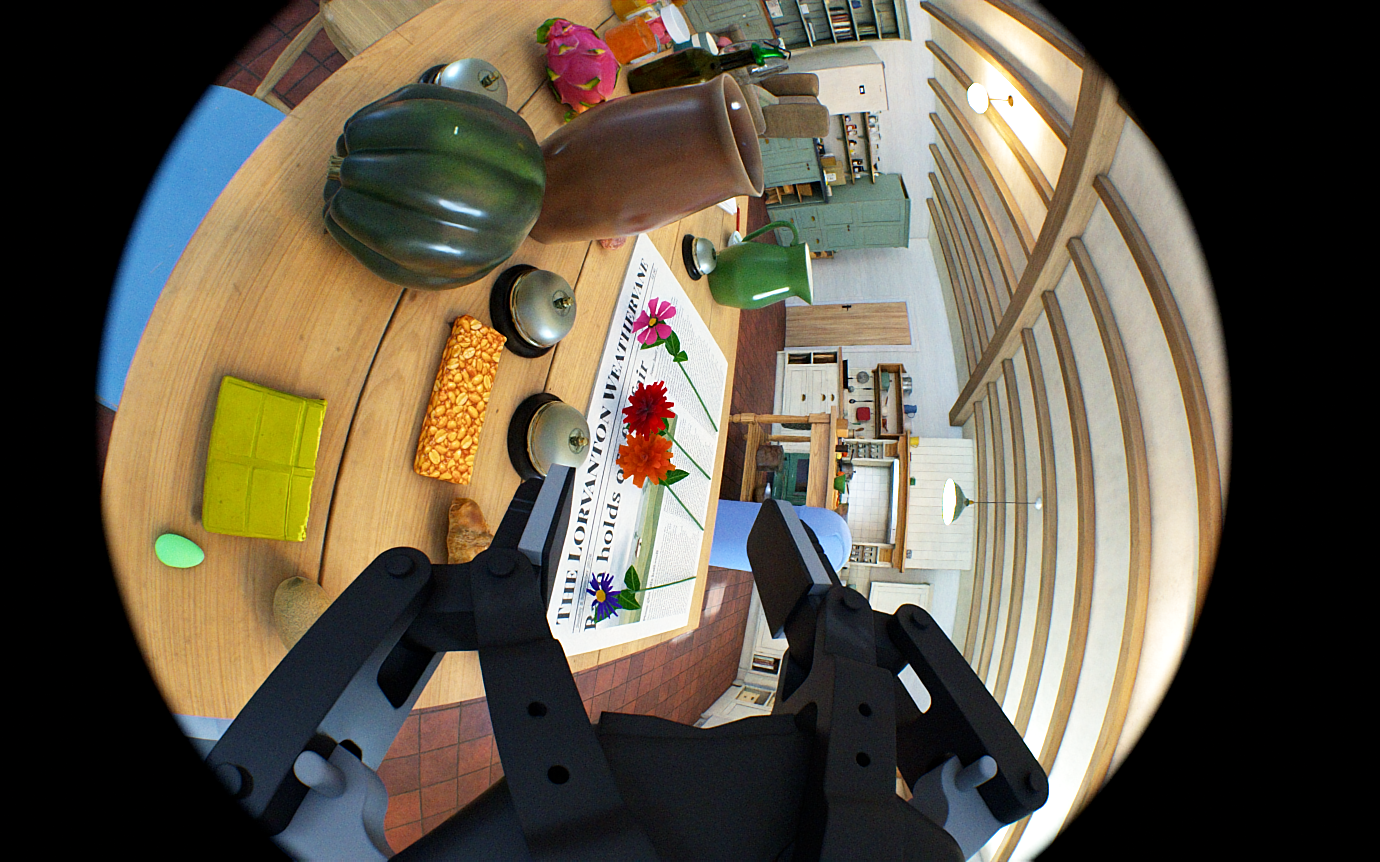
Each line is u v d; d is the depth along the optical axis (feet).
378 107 0.336
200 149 0.454
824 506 8.394
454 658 0.791
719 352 2.450
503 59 0.786
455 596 0.196
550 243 1.051
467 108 0.419
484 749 3.205
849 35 7.849
